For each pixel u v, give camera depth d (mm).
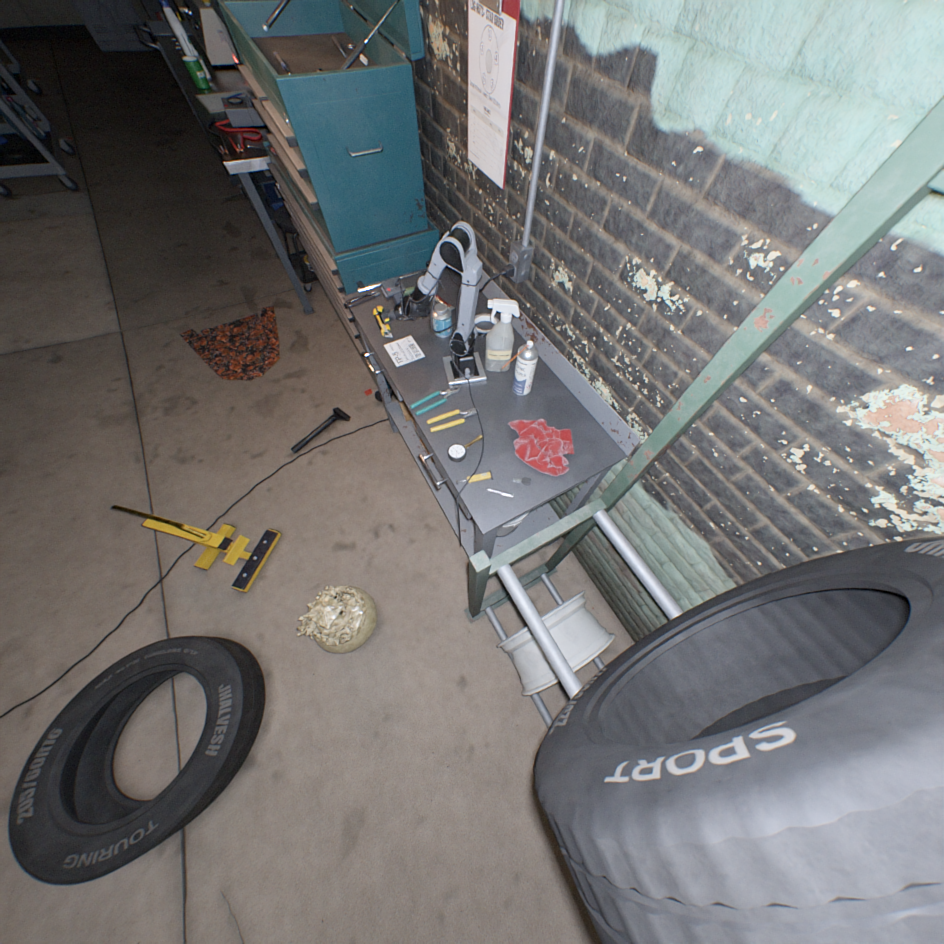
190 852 1299
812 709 288
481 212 1231
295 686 1523
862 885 222
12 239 2923
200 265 2912
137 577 1725
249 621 1640
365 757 1416
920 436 527
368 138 1209
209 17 2258
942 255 452
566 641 1234
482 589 1036
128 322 2562
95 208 3195
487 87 940
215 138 1970
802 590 598
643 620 1473
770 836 242
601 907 342
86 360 2375
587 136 770
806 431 639
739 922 252
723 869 254
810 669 702
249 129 2029
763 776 262
